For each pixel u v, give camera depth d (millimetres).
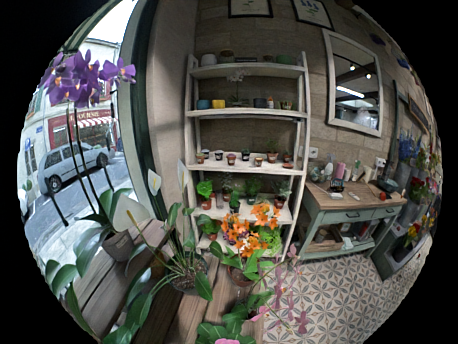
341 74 602
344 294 545
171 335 158
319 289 687
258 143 990
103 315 77
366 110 654
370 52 353
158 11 259
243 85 827
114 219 122
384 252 571
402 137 501
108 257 231
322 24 418
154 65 428
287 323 493
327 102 750
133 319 89
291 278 856
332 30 415
